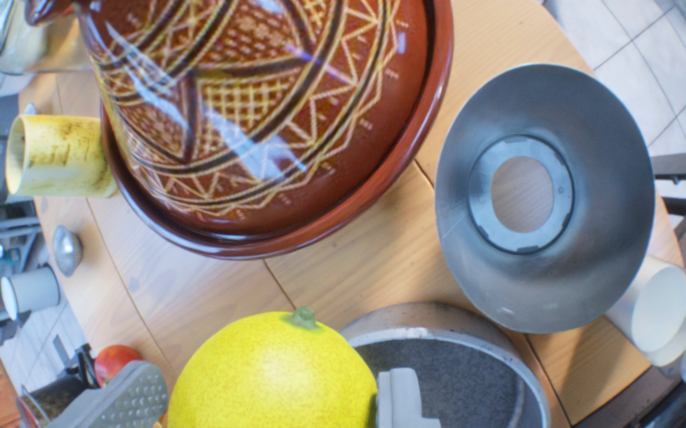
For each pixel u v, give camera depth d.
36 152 0.202
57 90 0.353
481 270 0.202
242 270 0.292
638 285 0.165
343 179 0.210
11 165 0.214
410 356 0.261
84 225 0.344
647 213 0.146
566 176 0.227
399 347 0.262
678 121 0.872
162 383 0.108
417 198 0.255
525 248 0.239
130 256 0.325
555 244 0.230
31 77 0.352
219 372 0.091
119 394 0.083
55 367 1.847
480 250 0.225
